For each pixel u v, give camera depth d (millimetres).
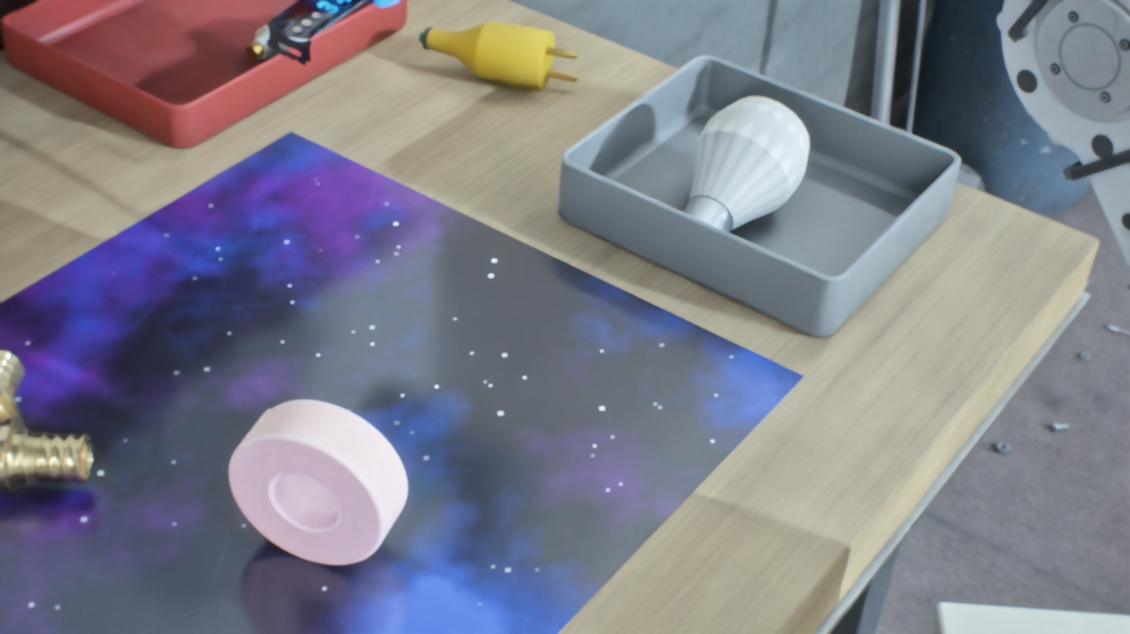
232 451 741
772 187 875
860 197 931
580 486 740
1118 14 527
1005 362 842
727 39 1912
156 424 752
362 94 986
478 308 834
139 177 903
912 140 917
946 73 2233
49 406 756
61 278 829
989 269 893
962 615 760
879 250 841
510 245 877
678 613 687
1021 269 895
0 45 1021
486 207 904
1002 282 884
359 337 809
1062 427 1950
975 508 1839
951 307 864
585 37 1059
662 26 1761
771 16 1991
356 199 900
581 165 898
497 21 1067
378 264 856
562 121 978
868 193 935
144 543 695
